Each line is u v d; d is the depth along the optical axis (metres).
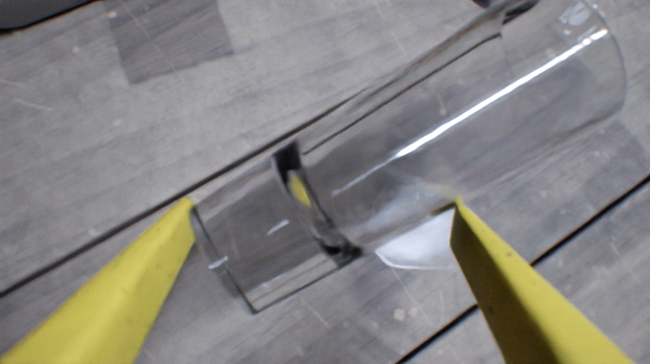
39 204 0.228
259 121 0.252
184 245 0.147
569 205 0.262
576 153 0.271
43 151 0.234
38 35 0.249
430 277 0.242
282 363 0.223
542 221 0.258
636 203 0.268
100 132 0.240
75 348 0.086
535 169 0.265
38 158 0.233
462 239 0.146
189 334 0.221
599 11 0.299
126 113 0.244
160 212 0.234
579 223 0.261
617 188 0.269
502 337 0.113
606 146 0.275
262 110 0.254
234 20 0.265
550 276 0.251
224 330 0.224
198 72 0.255
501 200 0.258
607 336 0.246
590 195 0.265
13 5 0.227
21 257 0.221
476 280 0.132
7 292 0.222
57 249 0.224
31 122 0.237
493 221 0.254
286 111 0.256
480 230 0.137
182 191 0.240
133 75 0.250
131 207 0.233
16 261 0.220
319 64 0.265
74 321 0.093
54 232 0.225
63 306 0.097
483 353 0.236
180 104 0.249
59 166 0.233
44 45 0.248
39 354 0.084
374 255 0.242
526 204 0.259
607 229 0.261
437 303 0.239
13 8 0.229
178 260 0.141
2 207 0.225
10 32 0.248
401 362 0.235
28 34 0.248
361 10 0.277
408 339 0.233
